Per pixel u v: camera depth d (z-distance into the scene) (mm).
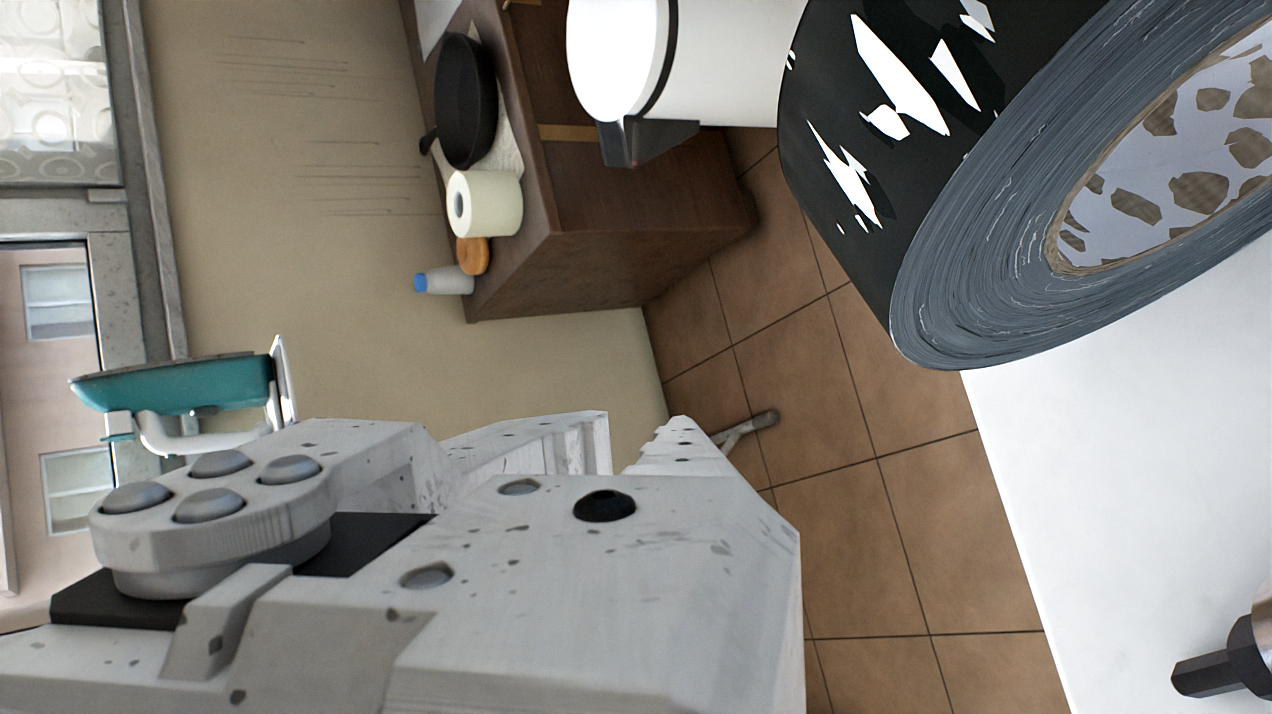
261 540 79
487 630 61
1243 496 220
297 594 69
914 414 1394
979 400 285
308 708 62
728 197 1628
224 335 1604
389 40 1960
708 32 1204
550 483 90
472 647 59
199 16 1763
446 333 1816
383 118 1894
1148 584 244
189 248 1620
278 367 1345
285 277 1690
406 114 1924
